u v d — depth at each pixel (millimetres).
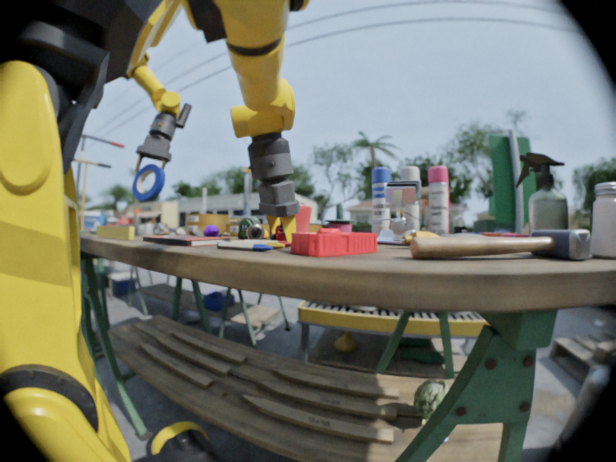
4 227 101
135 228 842
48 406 101
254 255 282
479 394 196
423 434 234
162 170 595
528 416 161
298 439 422
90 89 179
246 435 429
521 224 824
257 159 389
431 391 432
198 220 834
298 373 691
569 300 127
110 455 135
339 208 742
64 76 176
